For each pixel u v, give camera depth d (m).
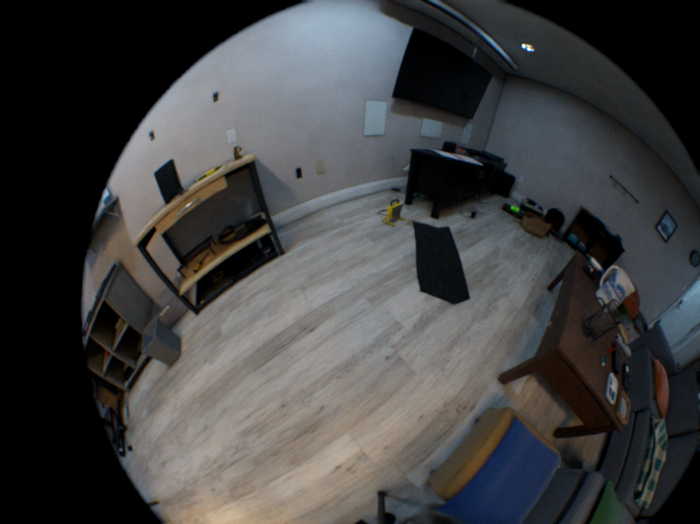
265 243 1.189
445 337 0.933
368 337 0.884
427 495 0.506
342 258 1.160
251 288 0.946
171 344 0.508
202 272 0.683
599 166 1.044
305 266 1.091
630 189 0.806
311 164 1.105
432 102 1.094
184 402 0.448
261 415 0.588
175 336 0.576
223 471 0.348
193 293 0.839
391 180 1.812
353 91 0.734
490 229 1.648
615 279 0.521
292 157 0.943
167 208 0.266
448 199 1.521
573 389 0.477
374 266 1.148
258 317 0.850
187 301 0.652
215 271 0.966
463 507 0.312
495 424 0.494
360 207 1.575
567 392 0.506
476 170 1.619
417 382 0.792
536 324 1.056
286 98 0.499
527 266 1.401
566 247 1.905
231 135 0.448
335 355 0.812
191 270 0.679
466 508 0.309
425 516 0.441
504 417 0.501
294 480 0.460
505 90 1.179
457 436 0.668
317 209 1.478
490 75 0.801
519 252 1.505
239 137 0.509
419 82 0.808
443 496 0.351
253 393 0.632
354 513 0.422
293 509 0.368
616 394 0.363
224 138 0.424
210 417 0.483
